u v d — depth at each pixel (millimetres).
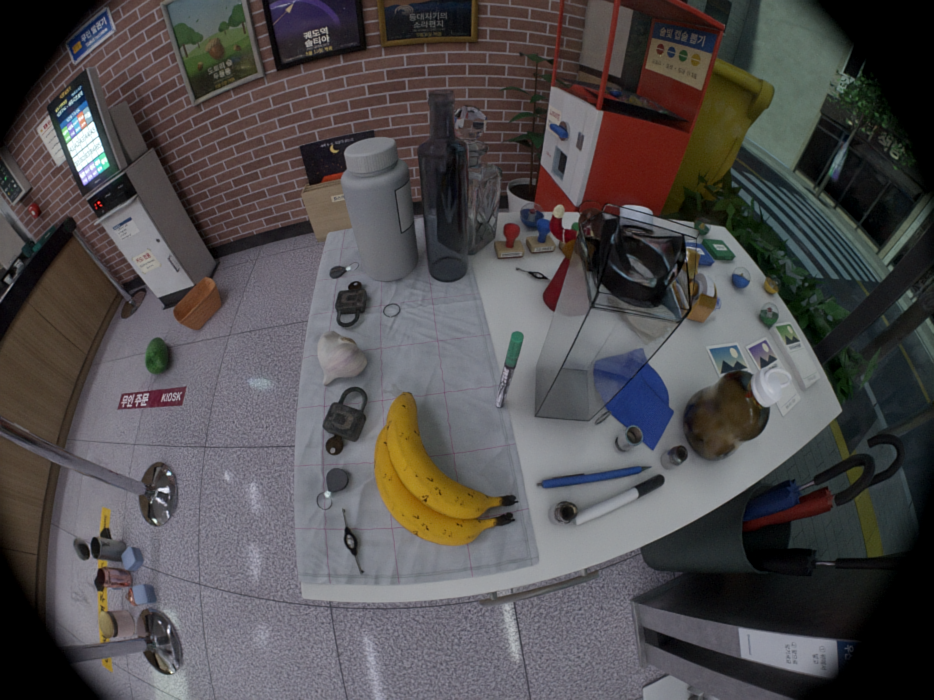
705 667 326
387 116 1283
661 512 281
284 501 942
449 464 327
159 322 1432
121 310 1530
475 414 359
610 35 430
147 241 1087
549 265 498
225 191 1370
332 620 714
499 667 634
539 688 573
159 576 663
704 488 289
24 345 626
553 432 346
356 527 285
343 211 1594
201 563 748
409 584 254
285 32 761
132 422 1046
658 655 513
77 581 470
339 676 589
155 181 980
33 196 599
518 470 322
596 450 331
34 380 693
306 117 1178
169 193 1116
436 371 390
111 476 620
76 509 692
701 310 413
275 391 1190
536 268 494
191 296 1378
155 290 1366
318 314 440
